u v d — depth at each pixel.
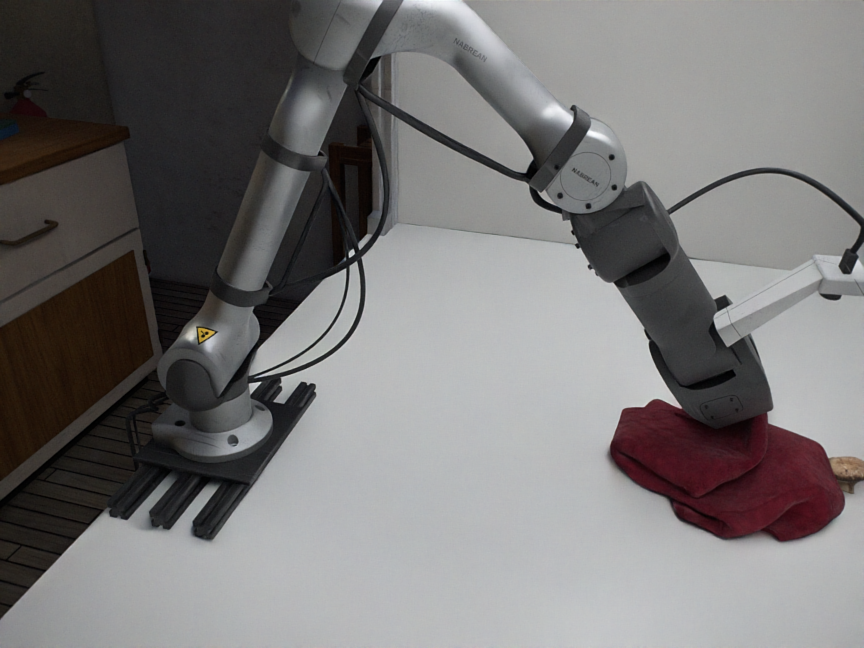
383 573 0.637
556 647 0.577
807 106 1.139
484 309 1.097
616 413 0.865
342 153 2.261
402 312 1.080
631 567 0.653
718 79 1.153
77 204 1.852
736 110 1.167
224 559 0.646
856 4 1.061
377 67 1.243
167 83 2.642
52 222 1.748
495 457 0.784
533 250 1.312
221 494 0.693
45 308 1.795
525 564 0.652
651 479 0.740
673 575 0.646
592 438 0.820
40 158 1.699
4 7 2.225
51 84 2.447
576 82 1.209
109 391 2.086
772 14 1.093
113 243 2.011
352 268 1.216
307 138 0.582
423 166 1.349
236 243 0.635
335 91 0.579
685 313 0.614
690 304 0.612
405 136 1.330
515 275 1.212
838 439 0.834
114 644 0.567
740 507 0.691
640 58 1.167
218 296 0.658
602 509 0.718
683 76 1.164
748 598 0.626
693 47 1.141
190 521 0.686
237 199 2.796
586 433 0.828
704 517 0.698
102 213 1.948
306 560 0.648
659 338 0.642
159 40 2.571
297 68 0.575
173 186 2.847
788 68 1.121
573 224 0.587
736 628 0.599
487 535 0.682
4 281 1.664
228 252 0.644
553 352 0.989
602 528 0.695
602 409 0.871
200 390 0.668
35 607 0.596
